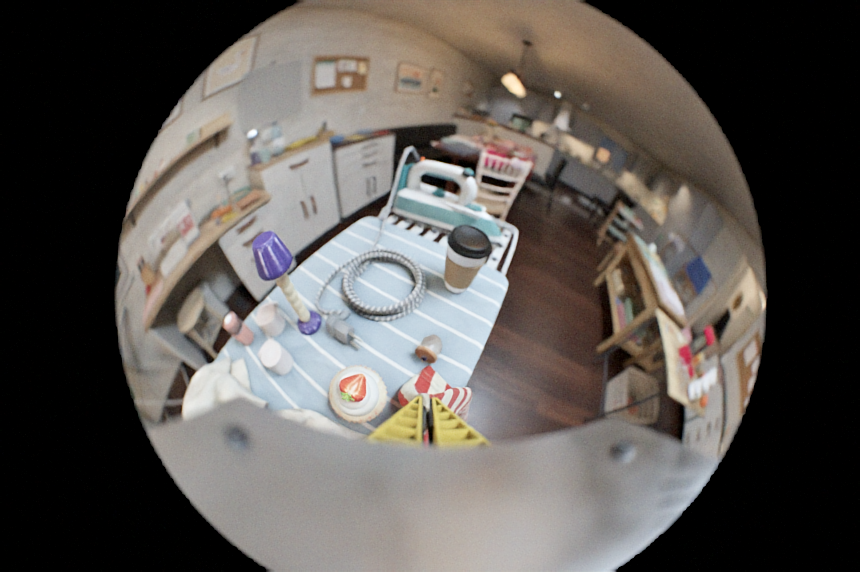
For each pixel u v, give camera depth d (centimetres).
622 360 133.7
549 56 96.8
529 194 316.3
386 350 27.3
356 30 50.7
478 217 43.3
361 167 158.1
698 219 108.6
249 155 77.7
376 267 36.3
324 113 112.5
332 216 158.9
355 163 148.6
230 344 21.2
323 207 143.7
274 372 21.5
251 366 20.7
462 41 121.8
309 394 21.2
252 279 97.1
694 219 119.4
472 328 31.6
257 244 13.8
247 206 72.2
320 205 139.5
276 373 21.5
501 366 121.4
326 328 27.5
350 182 157.4
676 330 68.9
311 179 116.8
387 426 7.2
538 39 64.6
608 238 290.9
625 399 87.7
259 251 13.9
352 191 166.4
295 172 100.4
